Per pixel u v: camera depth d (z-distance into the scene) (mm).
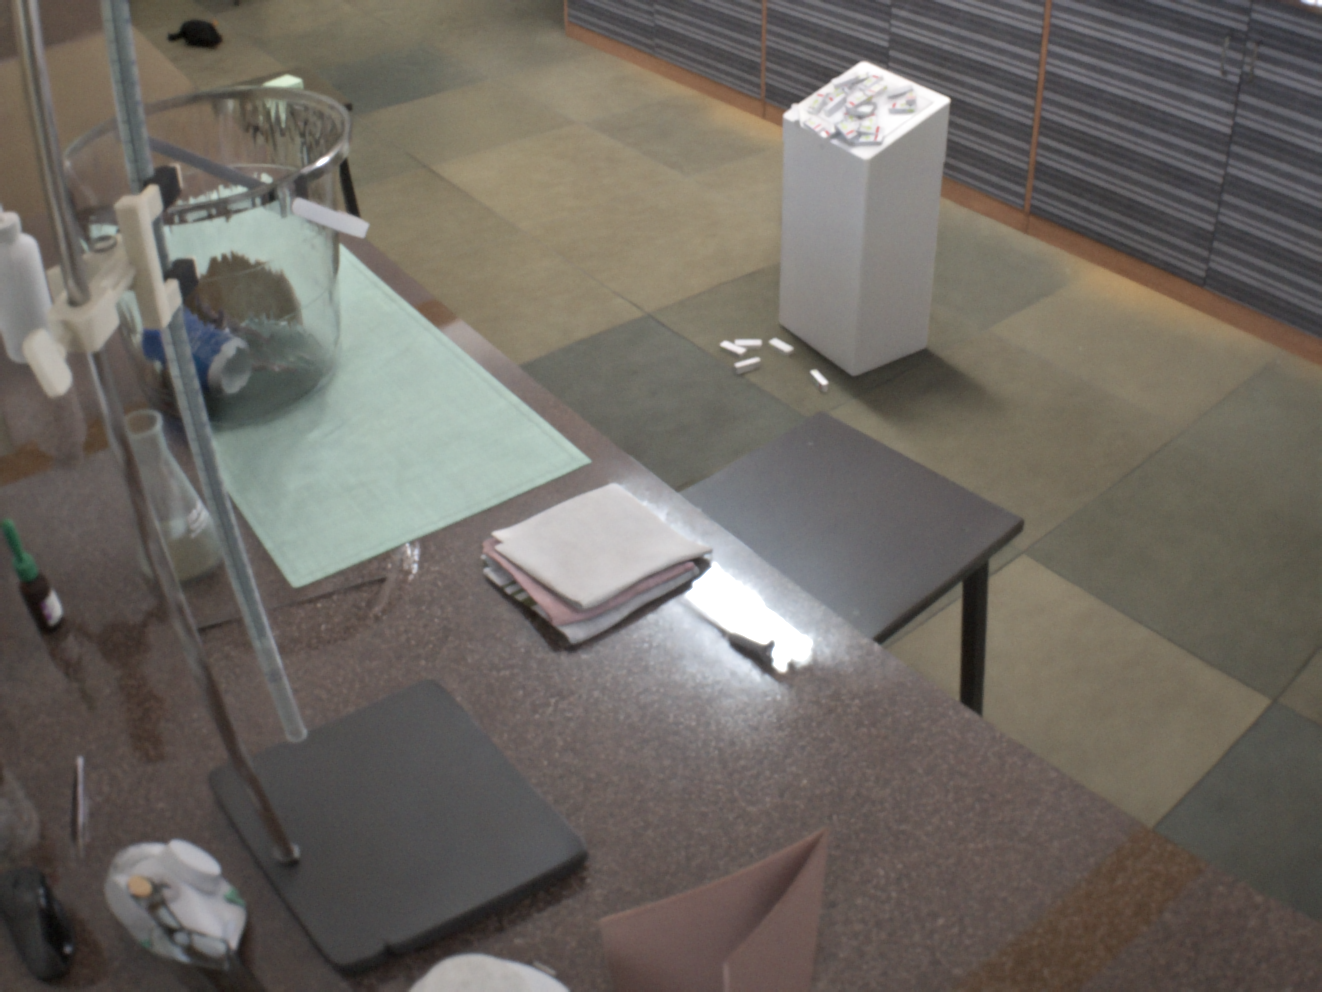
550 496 1060
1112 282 3297
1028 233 3553
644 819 744
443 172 3898
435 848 683
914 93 2737
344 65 4857
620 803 756
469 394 1197
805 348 2986
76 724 746
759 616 930
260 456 1086
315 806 702
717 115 4373
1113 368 2906
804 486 1523
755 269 3346
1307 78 2727
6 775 667
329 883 642
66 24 2403
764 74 4266
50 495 998
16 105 1946
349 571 954
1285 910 633
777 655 891
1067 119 3328
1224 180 2988
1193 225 3098
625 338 3013
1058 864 702
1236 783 1735
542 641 897
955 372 2893
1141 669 2003
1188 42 2962
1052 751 1841
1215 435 2645
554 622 893
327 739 760
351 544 984
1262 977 580
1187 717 1887
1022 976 617
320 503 1030
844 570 1381
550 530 999
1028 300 3207
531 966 624
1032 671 2014
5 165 1699
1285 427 2663
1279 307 2951
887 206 2725
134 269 520
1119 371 2894
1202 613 2124
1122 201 3258
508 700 838
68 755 713
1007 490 2485
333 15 5511
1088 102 3257
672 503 1057
